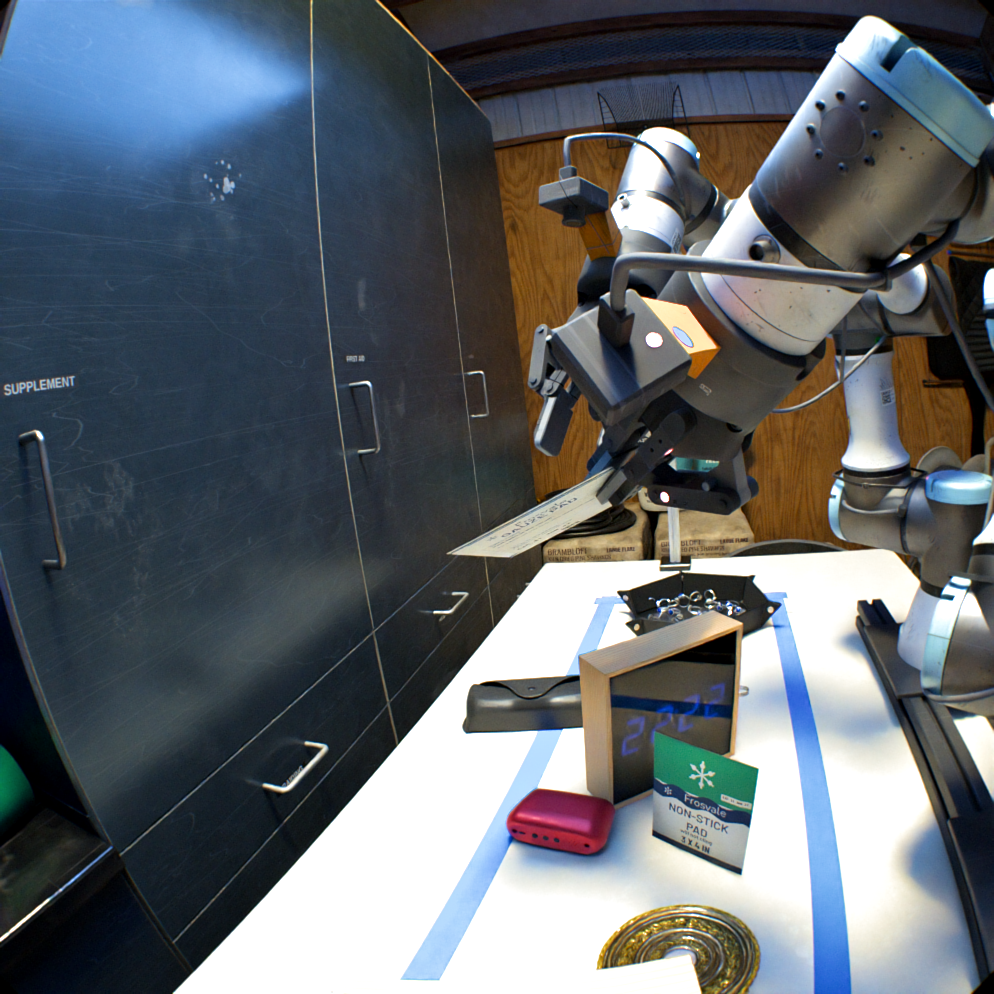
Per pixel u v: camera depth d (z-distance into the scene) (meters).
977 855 0.266
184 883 0.472
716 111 2.811
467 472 1.396
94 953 0.335
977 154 0.129
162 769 0.488
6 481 0.360
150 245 0.510
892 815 0.395
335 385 0.870
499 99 3.123
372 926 0.384
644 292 0.420
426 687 1.107
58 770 0.397
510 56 2.971
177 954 0.436
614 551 2.320
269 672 0.678
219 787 0.561
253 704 0.641
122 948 0.369
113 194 0.451
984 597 0.278
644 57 2.759
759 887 0.369
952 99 0.113
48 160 0.364
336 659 0.825
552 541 2.438
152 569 0.518
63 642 0.403
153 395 0.528
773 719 0.600
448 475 1.283
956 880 0.288
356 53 0.906
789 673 0.688
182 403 0.569
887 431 0.586
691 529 2.352
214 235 0.605
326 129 0.828
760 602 0.849
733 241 0.210
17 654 0.372
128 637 0.478
